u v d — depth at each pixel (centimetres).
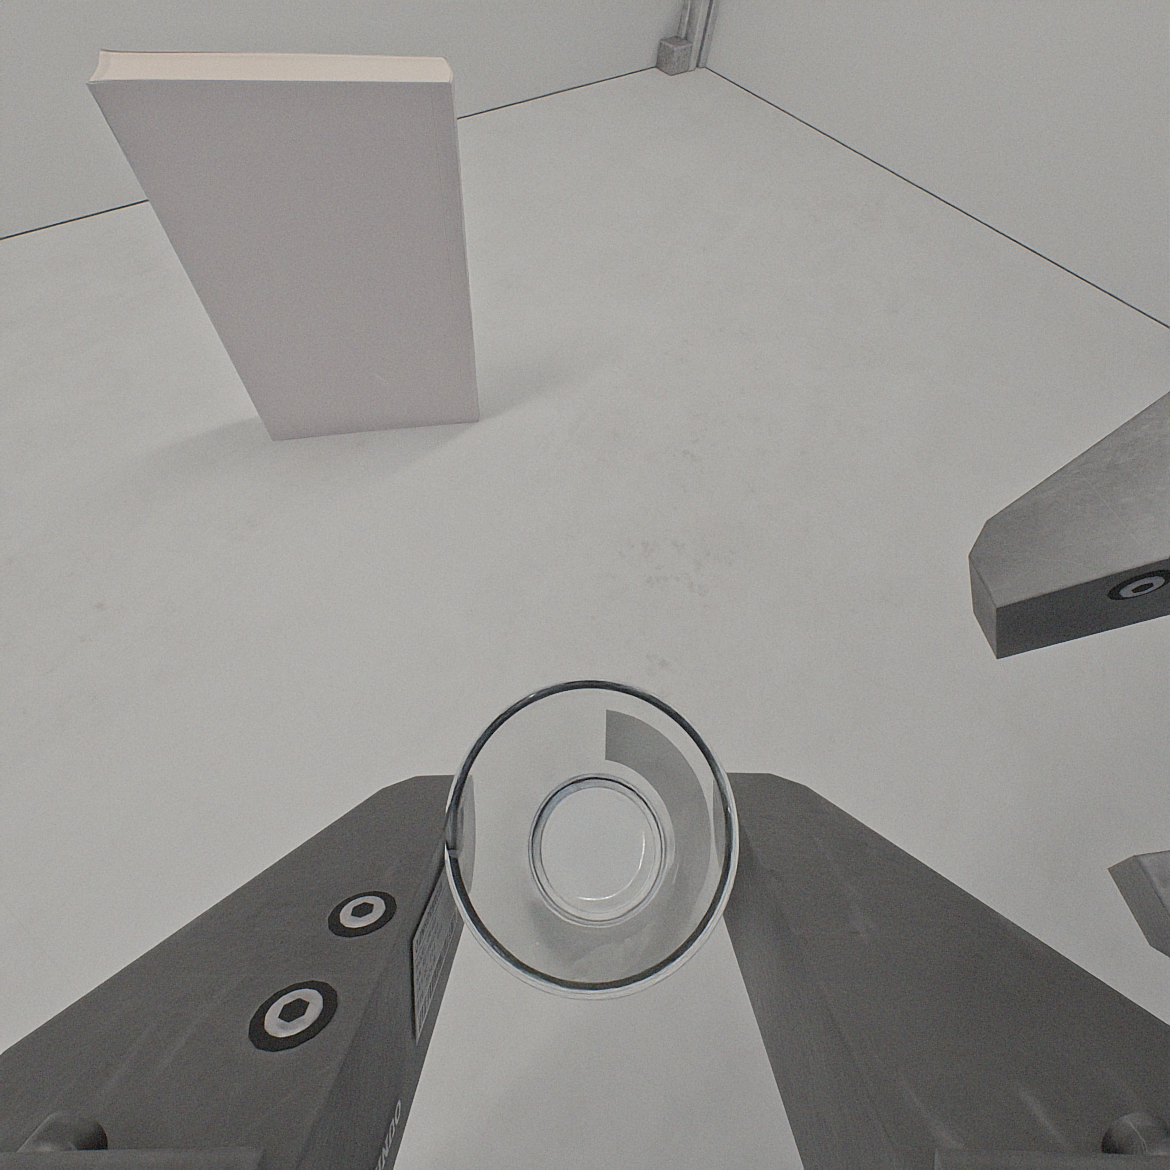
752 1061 23.5
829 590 35.2
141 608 30.9
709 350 45.4
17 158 42.5
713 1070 23.2
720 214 55.6
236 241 26.9
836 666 32.6
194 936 7.3
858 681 32.3
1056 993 6.3
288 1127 5.0
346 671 30.1
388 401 36.6
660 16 67.2
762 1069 23.4
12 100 40.4
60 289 42.6
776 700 31.3
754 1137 22.3
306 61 23.4
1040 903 27.4
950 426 43.4
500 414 40.1
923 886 8.0
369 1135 6.2
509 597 33.1
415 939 7.8
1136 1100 5.2
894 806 29.0
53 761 26.8
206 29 44.1
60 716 27.8
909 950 6.9
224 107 22.7
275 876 8.4
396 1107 7.1
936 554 37.2
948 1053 5.6
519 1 56.6
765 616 33.9
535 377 42.2
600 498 37.2
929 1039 5.7
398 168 25.7
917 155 60.3
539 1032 23.4
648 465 38.9
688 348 45.3
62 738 27.3
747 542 36.4
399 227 27.9
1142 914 8.2
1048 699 32.7
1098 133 49.6
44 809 25.8
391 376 35.0
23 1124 5.1
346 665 30.3
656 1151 21.9
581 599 33.4
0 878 24.4
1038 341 49.7
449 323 32.8
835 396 44.0
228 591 31.8
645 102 66.3
